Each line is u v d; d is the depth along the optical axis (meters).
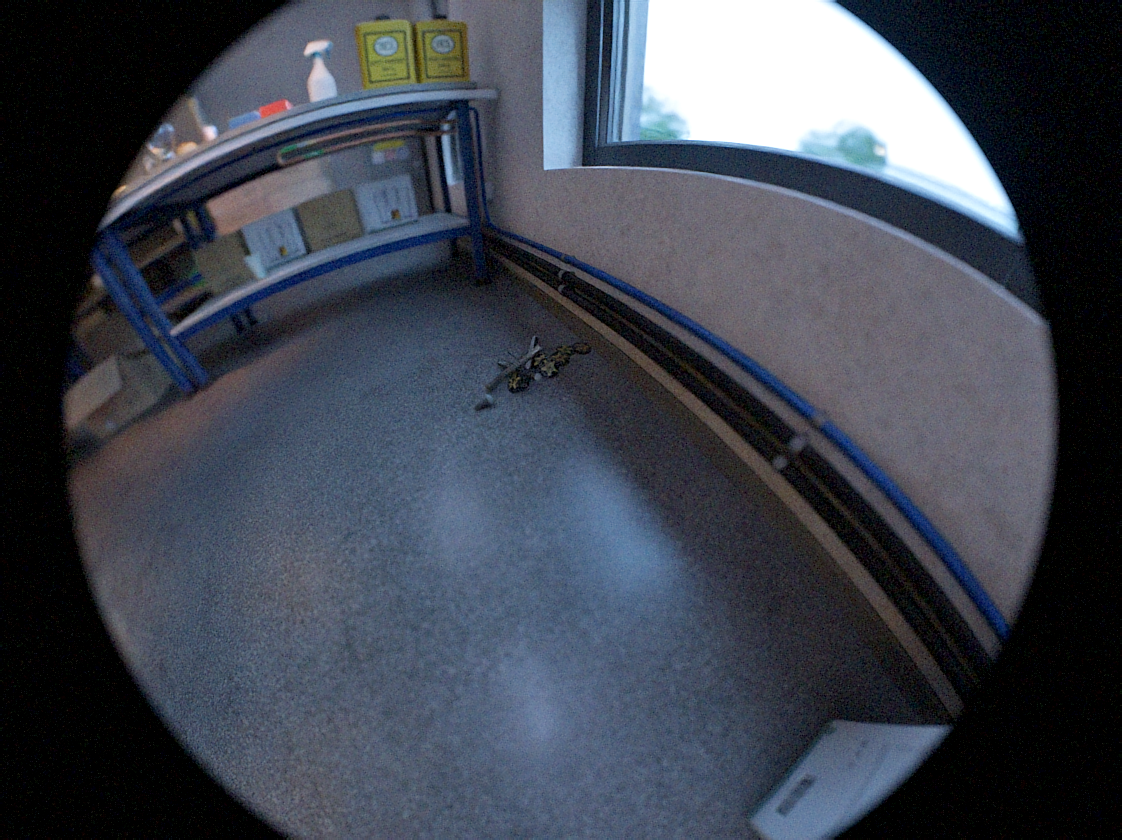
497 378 0.652
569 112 0.543
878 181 0.173
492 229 1.100
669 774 0.185
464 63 0.525
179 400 0.668
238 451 0.508
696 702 0.248
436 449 0.543
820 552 0.328
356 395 0.659
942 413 0.151
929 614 0.158
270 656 0.236
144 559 0.247
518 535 0.427
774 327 0.325
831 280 0.229
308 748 0.162
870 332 0.208
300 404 0.637
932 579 0.151
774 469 0.353
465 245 1.805
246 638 0.241
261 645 0.242
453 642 0.309
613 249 0.563
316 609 0.307
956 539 0.139
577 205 0.599
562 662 0.298
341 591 0.336
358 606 0.325
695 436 0.543
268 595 0.301
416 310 1.017
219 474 0.452
